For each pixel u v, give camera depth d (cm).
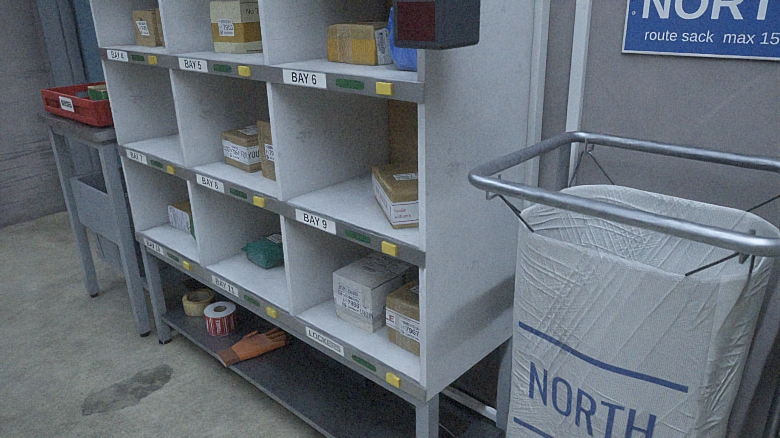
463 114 104.6
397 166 130.7
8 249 297.0
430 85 96.1
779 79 93.5
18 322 229.9
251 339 188.7
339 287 138.7
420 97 95.8
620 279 79.6
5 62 309.4
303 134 132.7
